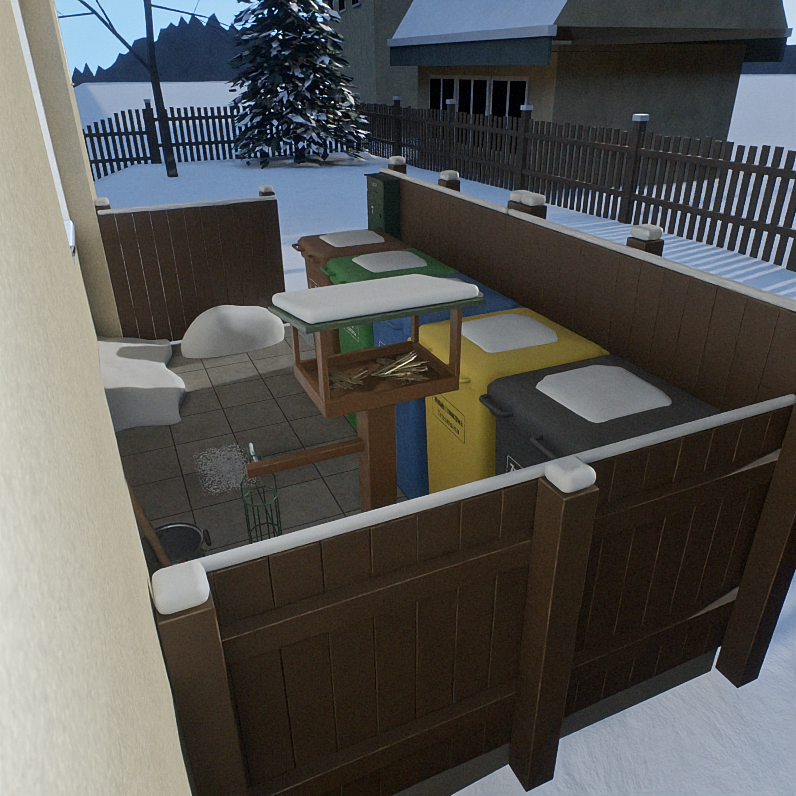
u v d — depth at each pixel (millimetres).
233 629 1227
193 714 1128
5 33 604
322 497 2926
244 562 1204
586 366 1982
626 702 2068
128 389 3664
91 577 411
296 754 1482
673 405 1749
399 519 1316
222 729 1171
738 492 1790
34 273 446
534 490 1443
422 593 1374
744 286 1818
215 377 4065
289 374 4093
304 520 2780
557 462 1336
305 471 3115
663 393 1791
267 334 4464
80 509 427
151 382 3813
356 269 2952
